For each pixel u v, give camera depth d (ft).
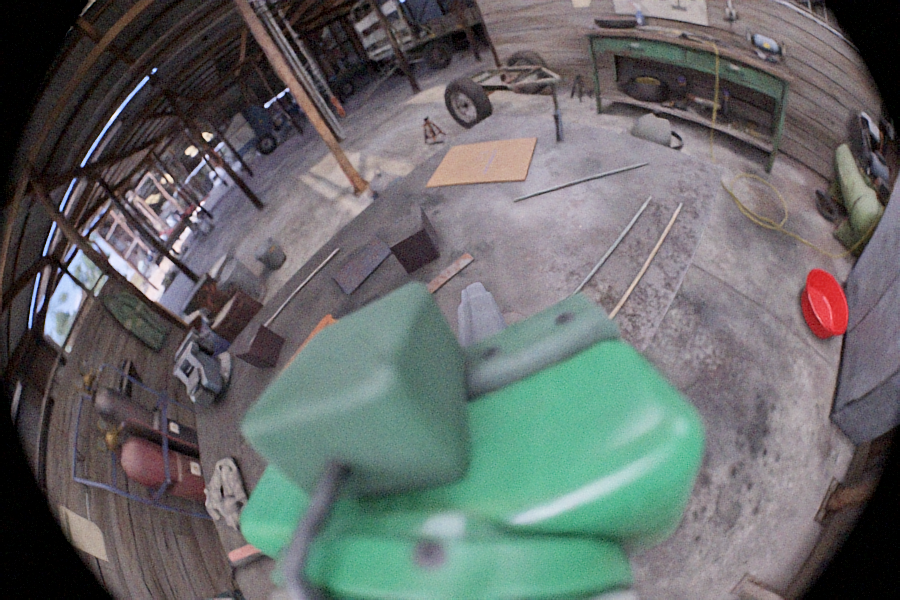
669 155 1.727
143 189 34.516
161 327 5.490
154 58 3.208
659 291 1.225
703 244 3.780
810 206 2.801
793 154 3.386
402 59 13.725
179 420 4.371
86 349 2.277
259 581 0.829
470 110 8.321
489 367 0.188
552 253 1.601
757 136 3.685
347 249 2.375
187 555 1.718
